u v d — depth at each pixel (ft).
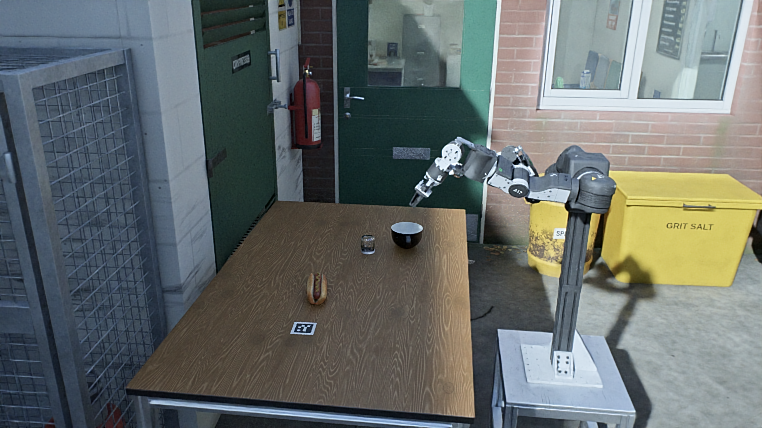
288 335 5.802
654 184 12.439
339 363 5.387
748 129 13.004
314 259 7.373
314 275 6.977
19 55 5.909
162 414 7.308
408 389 5.055
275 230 8.208
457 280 6.891
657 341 10.543
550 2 12.631
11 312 5.131
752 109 12.855
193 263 7.405
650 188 12.197
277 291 6.613
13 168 4.629
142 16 6.020
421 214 8.813
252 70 9.643
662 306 11.679
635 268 12.420
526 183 5.865
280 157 11.807
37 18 6.104
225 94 8.364
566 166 6.333
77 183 6.702
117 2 5.991
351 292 6.607
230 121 8.624
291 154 12.803
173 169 6.706
